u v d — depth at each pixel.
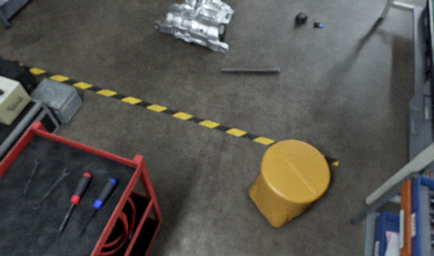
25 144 1.156
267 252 1.783
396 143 2.225
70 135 2.135
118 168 1.129
